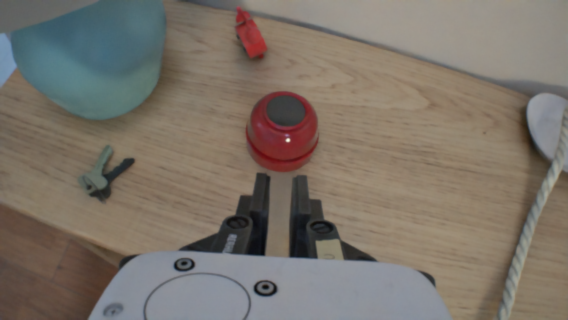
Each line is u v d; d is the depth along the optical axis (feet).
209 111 1.141
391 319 0.277
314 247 0.420
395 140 1.137
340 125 1.150
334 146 1.110
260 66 1.249
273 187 1.029
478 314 0.878
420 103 1.222
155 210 0.970
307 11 1.362
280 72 1.241
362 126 1.154
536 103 1.191
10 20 0.482
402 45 1.367
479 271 0.939
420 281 0.332
